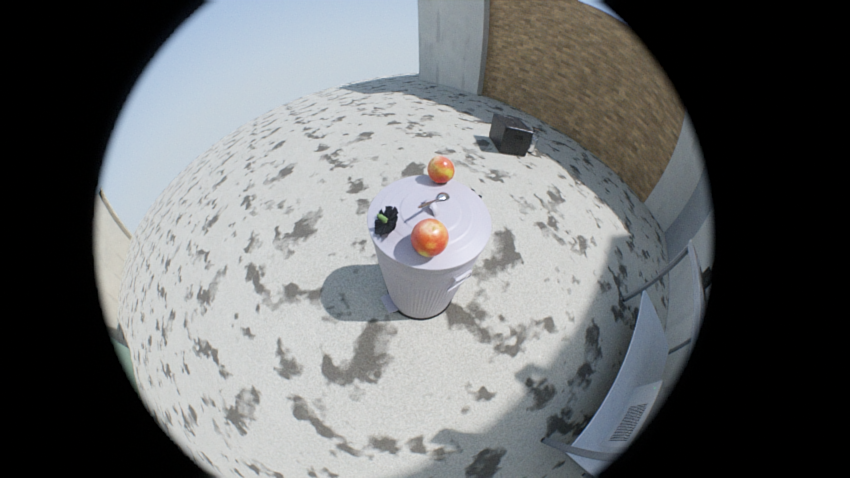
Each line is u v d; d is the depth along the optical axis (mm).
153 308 664
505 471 295
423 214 457
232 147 2504
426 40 3017
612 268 891
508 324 805
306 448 425
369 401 628
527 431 441
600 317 716
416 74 5058
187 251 1111
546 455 283
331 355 753
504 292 905
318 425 528
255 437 381
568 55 1218
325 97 3525
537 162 1631
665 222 953
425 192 501
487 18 1678
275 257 1069
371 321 855
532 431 432
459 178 1434
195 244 1158
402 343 792
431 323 842
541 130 2240
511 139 1537
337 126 2191
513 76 2418
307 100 3645
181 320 712
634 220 1165
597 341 634
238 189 1568
